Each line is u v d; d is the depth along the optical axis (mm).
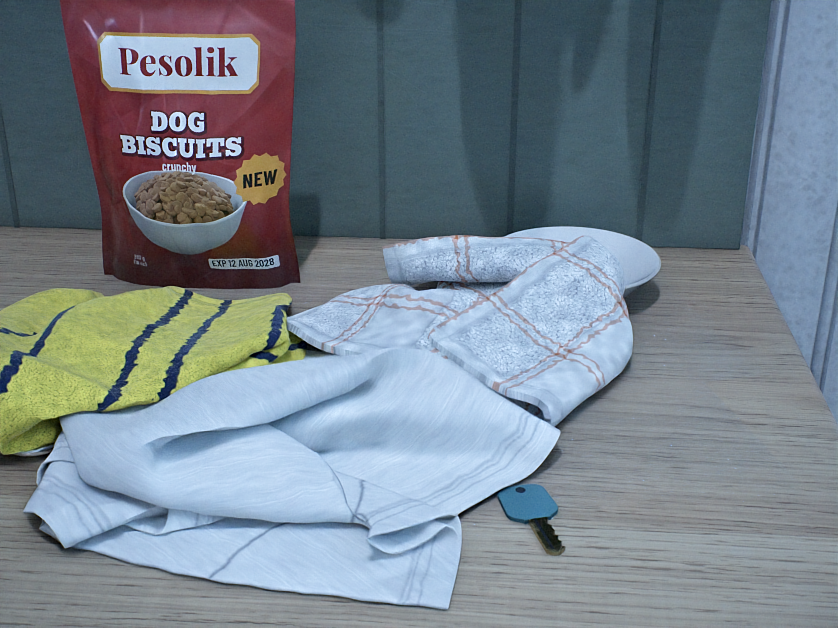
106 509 464
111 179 688
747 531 475
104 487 467
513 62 731
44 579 446
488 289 659
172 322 631
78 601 434
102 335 574
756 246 804
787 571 450
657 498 498
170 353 566
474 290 662
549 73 733
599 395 584
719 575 448
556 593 438
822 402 578
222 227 684
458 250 655
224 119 662
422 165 767
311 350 632
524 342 590
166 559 454
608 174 758
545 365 576
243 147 669
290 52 660
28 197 803
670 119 739
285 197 693
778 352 629
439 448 519
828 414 567
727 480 511
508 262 645
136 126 668
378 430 515
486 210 777
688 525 479
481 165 763
